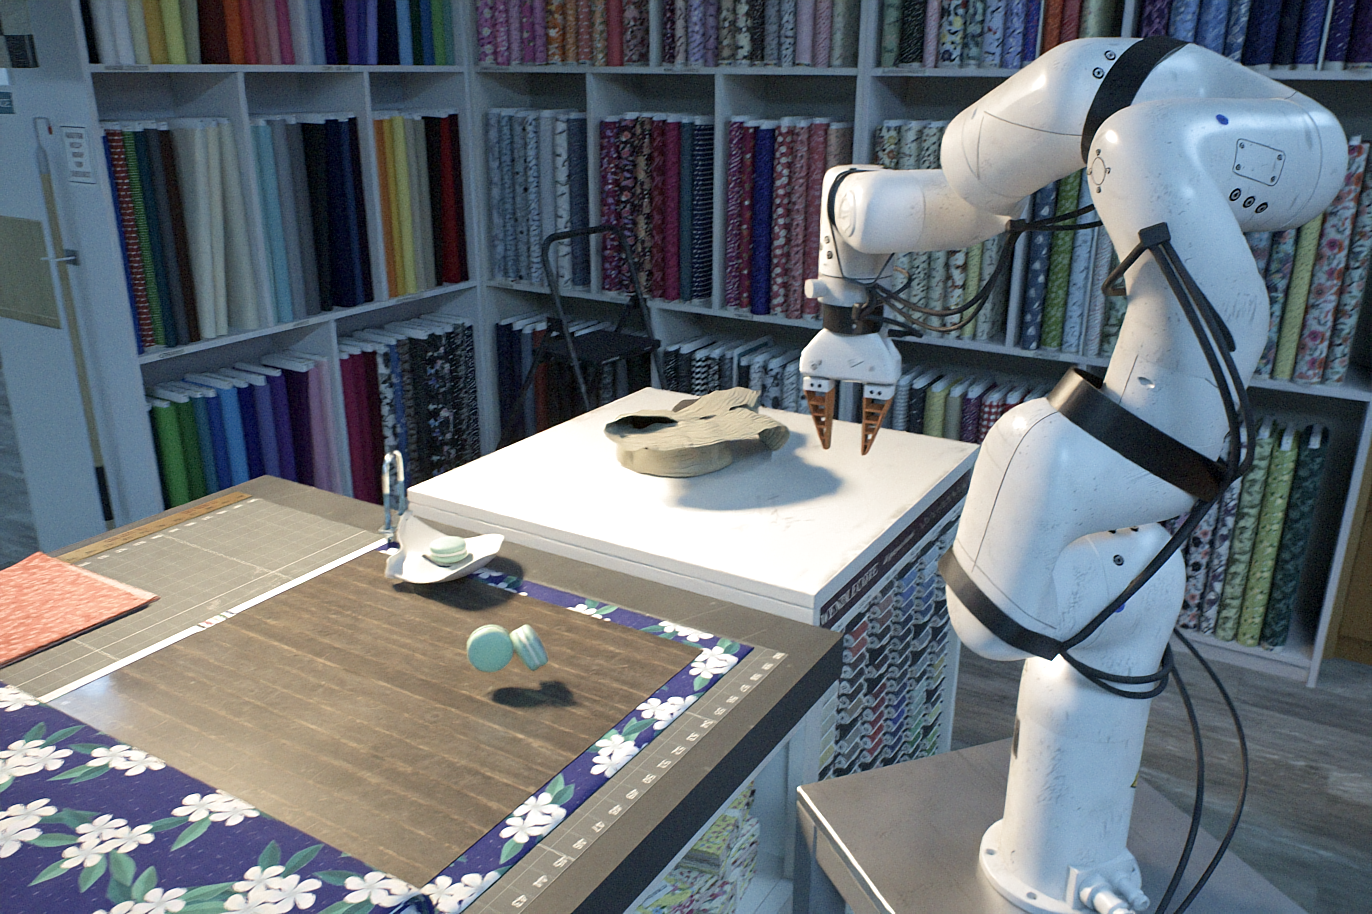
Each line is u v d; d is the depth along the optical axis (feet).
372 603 4.216
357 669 3.756
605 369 12.396
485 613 4.144
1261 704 9.159
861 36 9.815
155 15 9.095
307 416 11.186
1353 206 8.290
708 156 11.207
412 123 11.691
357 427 11.791
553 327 10.374
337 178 10.983
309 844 2.683
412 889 2.549
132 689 3.628
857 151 10.137
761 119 10.906
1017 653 2.512
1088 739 2.674
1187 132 2.132
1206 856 3.044
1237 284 2.128
